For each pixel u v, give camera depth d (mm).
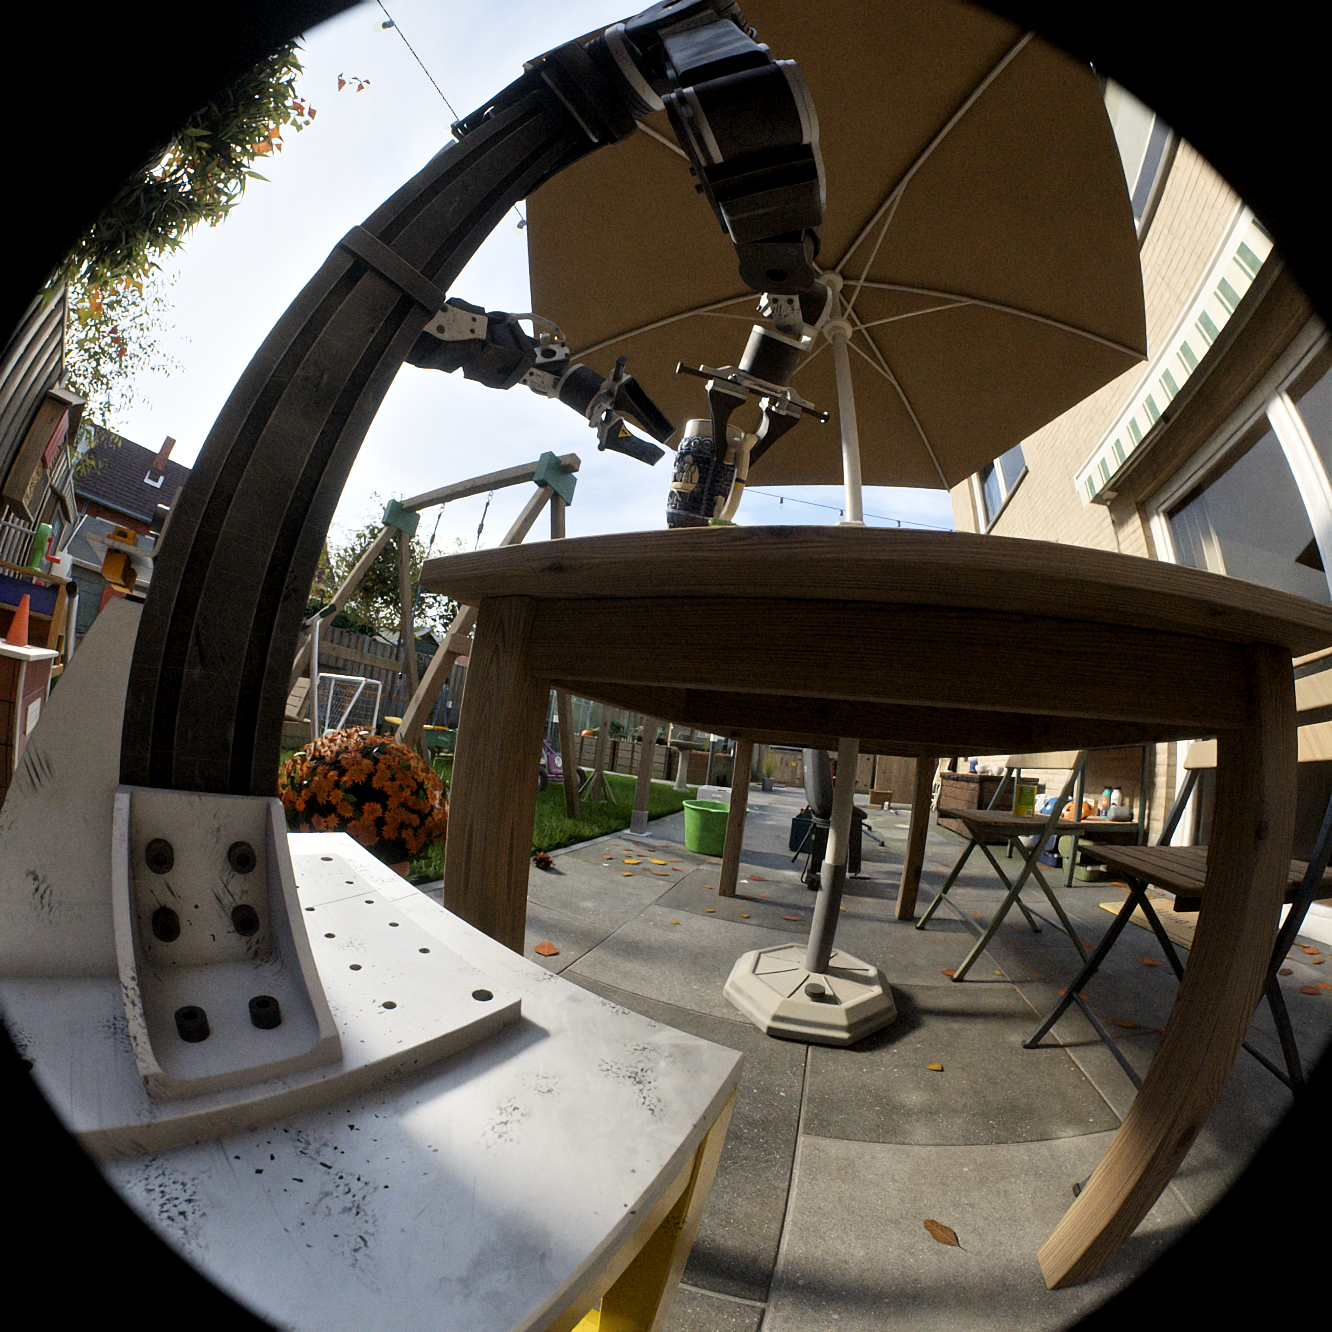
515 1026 132
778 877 1980
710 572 292
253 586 106
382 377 134
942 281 975
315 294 94
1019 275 775
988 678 258
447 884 364
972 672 263
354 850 271
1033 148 329
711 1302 164
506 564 334
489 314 358
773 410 395
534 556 325
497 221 157
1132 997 569
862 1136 414
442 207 125
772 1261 215
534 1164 69
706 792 4040
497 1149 71
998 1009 711
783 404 387
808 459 2090
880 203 764
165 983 58
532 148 154
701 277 1196
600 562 303
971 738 655
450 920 209
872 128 491
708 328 1446
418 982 130
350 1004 102
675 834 2821
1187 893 255
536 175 167
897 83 322
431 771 934
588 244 994
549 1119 88
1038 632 248
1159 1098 126
